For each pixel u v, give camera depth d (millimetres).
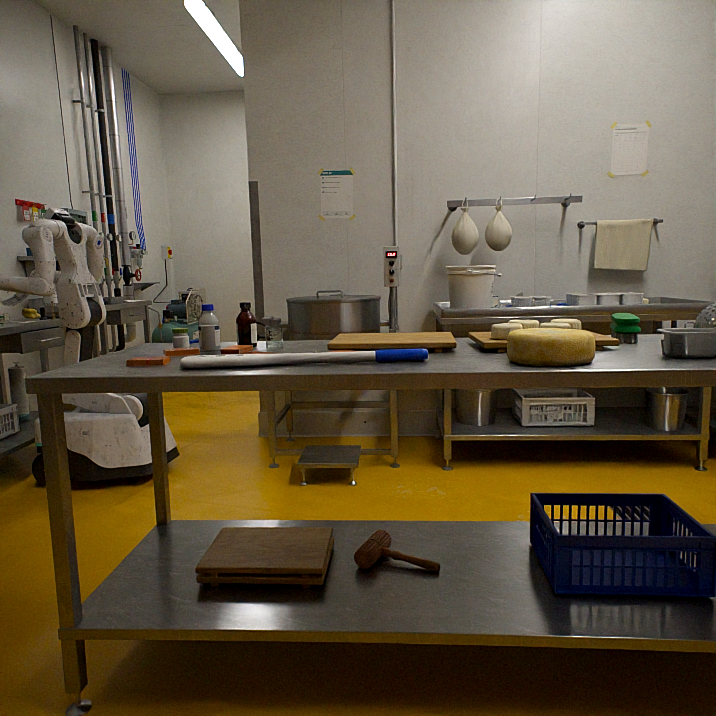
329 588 1616
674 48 3501
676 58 3508
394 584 1629
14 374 3640
